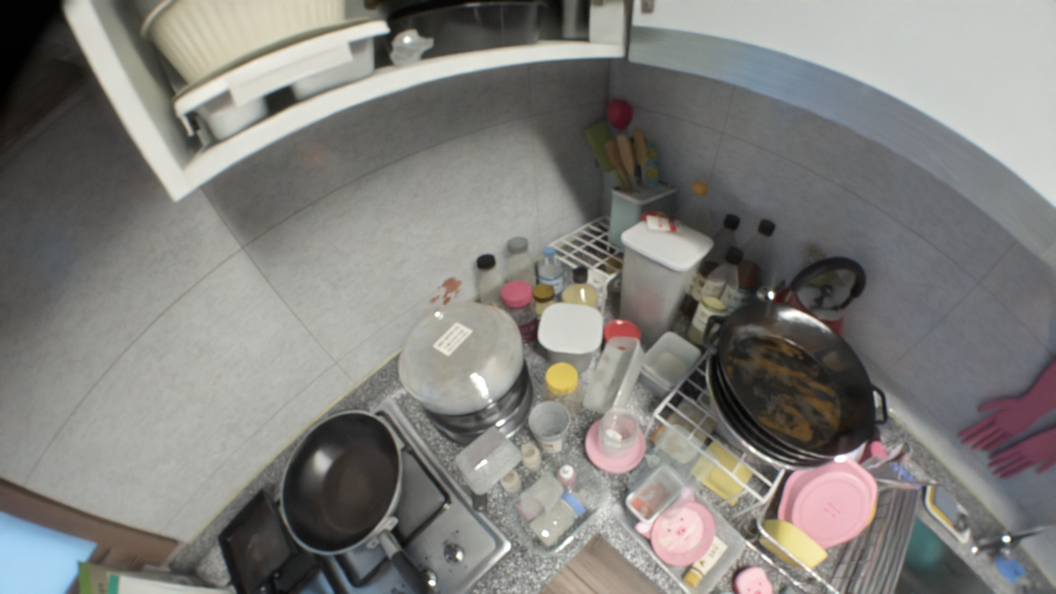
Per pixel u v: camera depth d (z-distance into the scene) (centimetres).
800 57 18.1
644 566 54.2
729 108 48.9
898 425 62.7
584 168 76.1
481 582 52.1
